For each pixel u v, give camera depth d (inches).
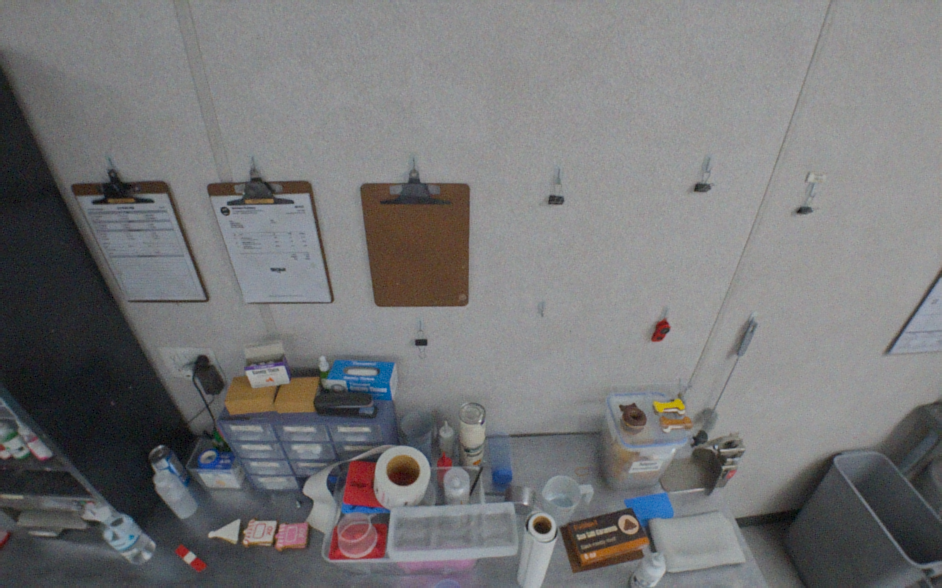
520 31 28.82
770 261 41.49
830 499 62.24
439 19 28.04
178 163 32.01
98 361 35.50
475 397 49.46
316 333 42.67
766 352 49.09
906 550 56.83
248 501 43.61
